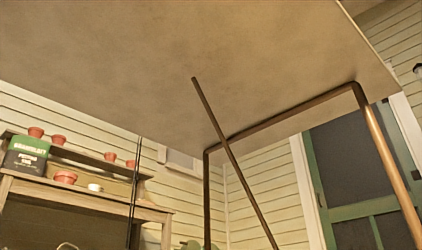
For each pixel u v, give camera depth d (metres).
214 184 3.666
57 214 2.264
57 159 2.423
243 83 0.872
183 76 0.842
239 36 0.723
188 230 3.093
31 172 1.990
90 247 2.331
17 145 2.007
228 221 3.542
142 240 2.672
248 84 0.876
